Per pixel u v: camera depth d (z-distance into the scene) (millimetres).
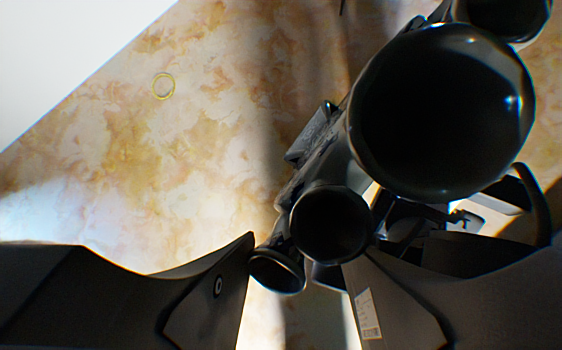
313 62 550
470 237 116
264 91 554
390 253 162
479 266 102
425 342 52
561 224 420
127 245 534
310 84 541
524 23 83
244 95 560
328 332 444
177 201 536
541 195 161
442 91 84
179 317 56
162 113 583
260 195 511
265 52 573
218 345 82
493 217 440
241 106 556
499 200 215
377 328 80
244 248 116
